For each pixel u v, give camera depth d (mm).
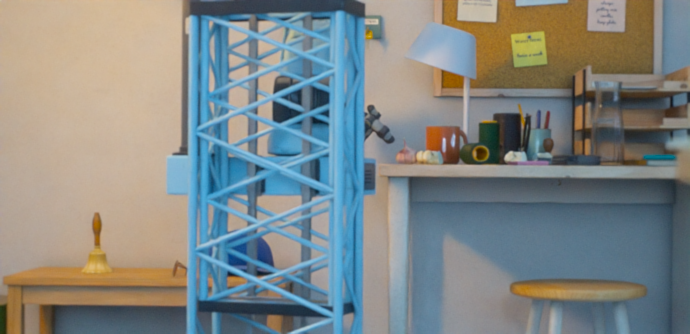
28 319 3854
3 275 3856
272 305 2712
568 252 3786
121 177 3840
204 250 2764
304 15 2793
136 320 3840
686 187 3552
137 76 3836
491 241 3795
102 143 3842
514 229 3792
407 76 3803
